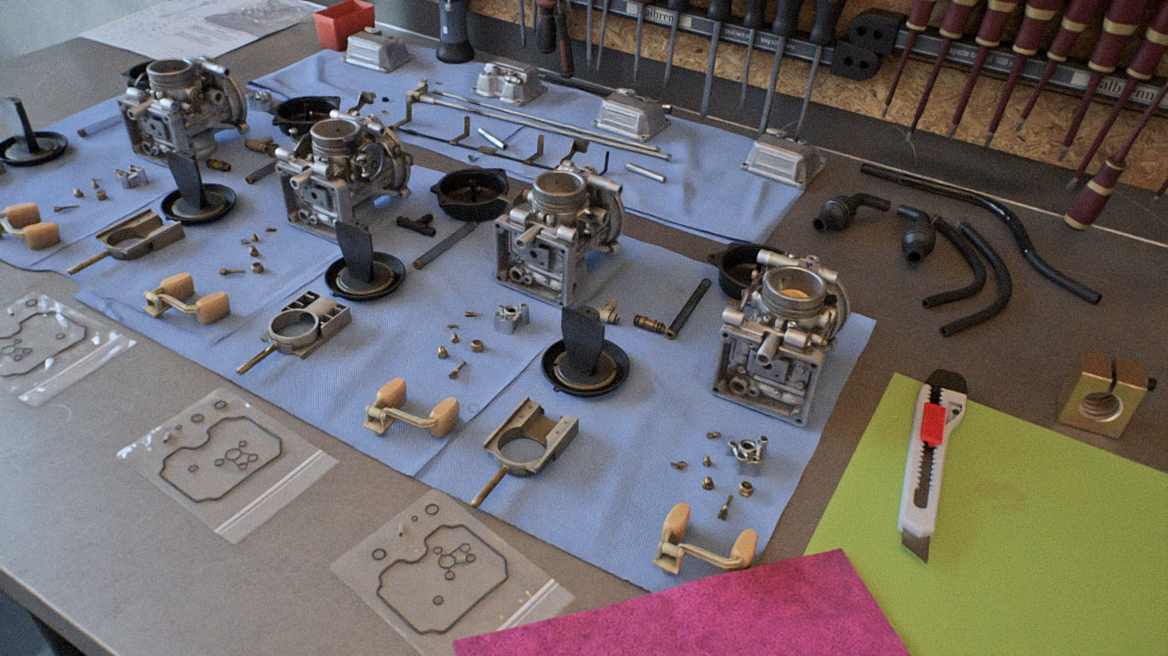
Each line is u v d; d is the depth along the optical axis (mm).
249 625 532
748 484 626
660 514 609
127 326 745
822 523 608
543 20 1100
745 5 990
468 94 1130
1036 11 808
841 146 1034
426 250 850
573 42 1154
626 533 595
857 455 659
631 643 527
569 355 707
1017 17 854
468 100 1106
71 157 965
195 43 1223
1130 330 793
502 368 721
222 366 711
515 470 623
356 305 779
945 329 771
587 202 781
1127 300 829
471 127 1058
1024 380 734
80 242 840
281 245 849
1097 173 864
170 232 838
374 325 759
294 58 1203
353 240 769
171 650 517
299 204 866
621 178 972
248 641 524
